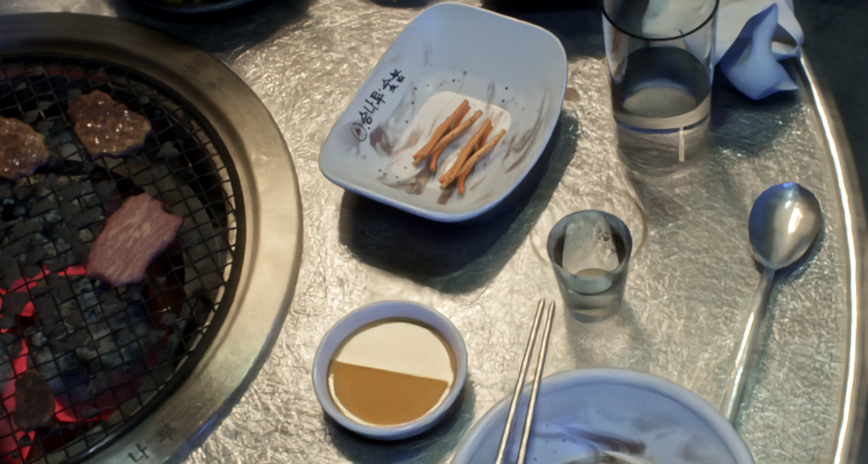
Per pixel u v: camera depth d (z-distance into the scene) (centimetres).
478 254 98.9
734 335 93.6
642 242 98.0
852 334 92.2
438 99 105.6
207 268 106.7
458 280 98.0
